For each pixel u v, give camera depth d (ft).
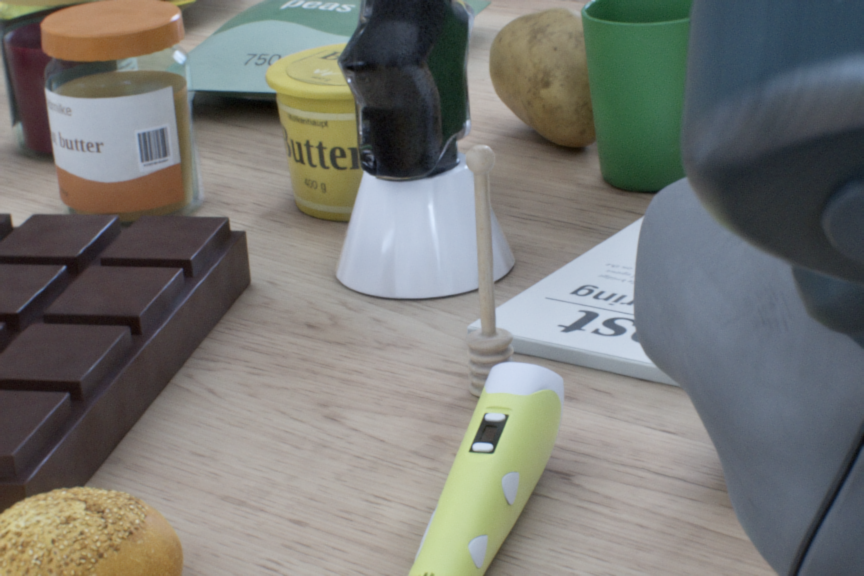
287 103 3.767
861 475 1.042
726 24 0.613
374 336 3.314
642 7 3.912
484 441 2.680
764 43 0.591
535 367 2.812
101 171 3.784
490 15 5.057
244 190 3.998
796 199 0.638
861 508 1.053
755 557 2.604
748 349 1.034
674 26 3.699
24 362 2.998
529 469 2.710
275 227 3.800
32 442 2.781
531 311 3.294
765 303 1.024
